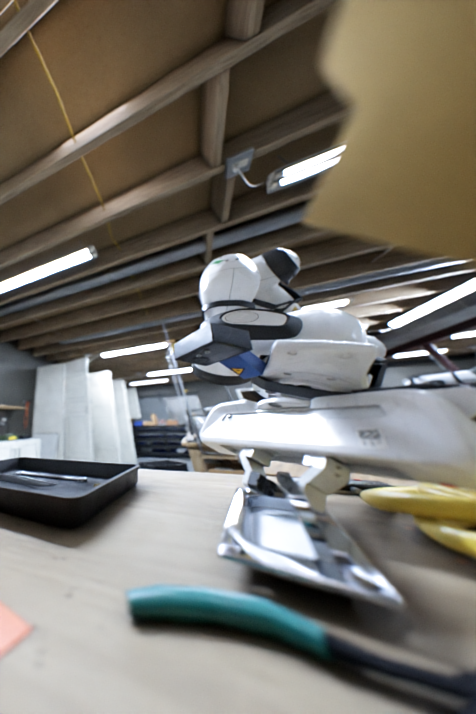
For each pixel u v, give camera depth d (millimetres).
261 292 552
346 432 155
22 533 160
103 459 3559
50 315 2924
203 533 154
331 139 1166
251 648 75
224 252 1751
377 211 54
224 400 6093
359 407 164
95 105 1020
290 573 95
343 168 53
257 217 1599
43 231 1644
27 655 74
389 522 163
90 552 134
